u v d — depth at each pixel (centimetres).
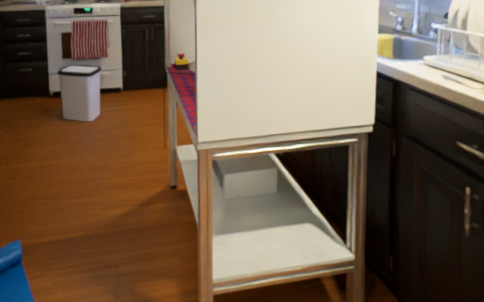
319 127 119.1
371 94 121.5
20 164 234.0
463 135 98.5
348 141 123.4
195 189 167.0
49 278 147.8
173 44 204.0
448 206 104.3
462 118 99.1
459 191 100.7
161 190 204.8
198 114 111.4
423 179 112.8
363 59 119.8
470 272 99.0
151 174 221.0
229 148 115.9
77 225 177.6
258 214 149.4
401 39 169.5
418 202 115.4
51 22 343.4
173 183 206.5
